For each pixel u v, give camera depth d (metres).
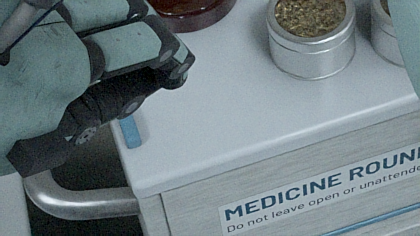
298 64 0.875
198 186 0.878
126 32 0.632
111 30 0.627
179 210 0.896
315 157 0.896
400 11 0.277
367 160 0.923
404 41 0.288
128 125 0.866
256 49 0.913
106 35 0.620
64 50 0.583
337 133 0.872
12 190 1.409
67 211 0.923
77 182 1.781
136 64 0.634
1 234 1.371
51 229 1.862
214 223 0.927
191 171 0.853
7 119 0.575
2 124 0.574
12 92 0.574
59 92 0.587
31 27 0.398
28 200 1.782
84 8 0.626
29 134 0.590
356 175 0.936
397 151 0.926
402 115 0.889
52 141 0.601
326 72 0.881
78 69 0.589
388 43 0.872
